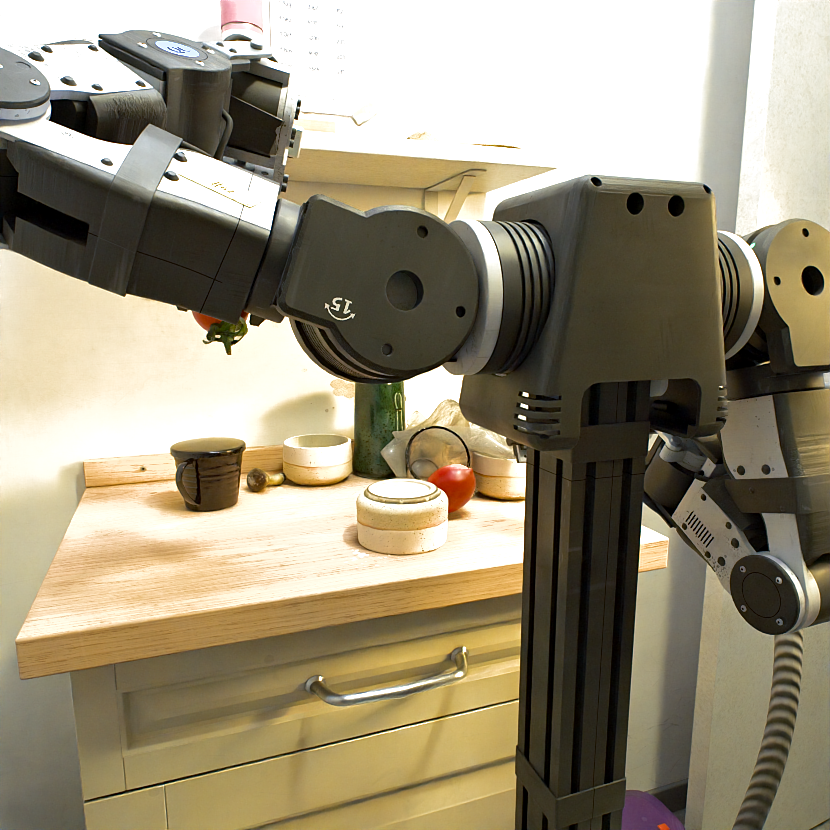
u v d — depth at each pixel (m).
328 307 0.341
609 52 1.131
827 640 1.344
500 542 0.731
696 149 1.226
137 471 0.964
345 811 0.701
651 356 0.402
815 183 1.099
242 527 0.780
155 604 0.584
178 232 0.322
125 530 0.770
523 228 0.398
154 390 0.970
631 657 0.478
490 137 1.083
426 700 0.704
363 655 0.676
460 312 0.369
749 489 0.483
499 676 0.732
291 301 0.335
